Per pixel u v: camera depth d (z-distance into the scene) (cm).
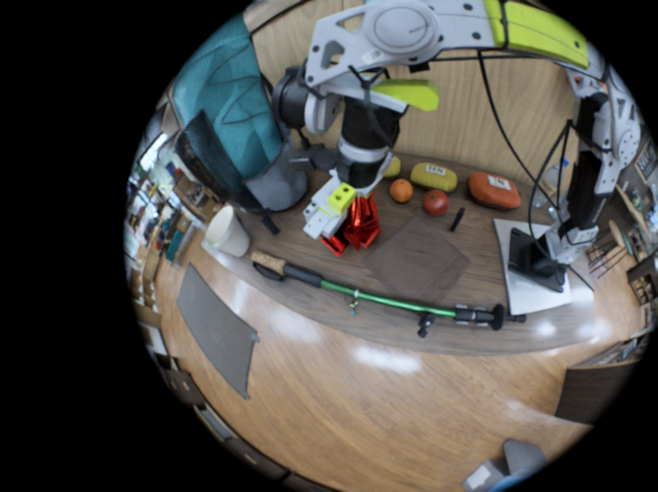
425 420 57.4
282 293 29.9
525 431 34.7
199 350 52.3
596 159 9.4
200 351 52.3
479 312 25.5
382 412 61.2
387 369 77.3
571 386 39.6
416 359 80.6
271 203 35.4
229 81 9.9
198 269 97.7
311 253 35.1
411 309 26.8
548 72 15.3
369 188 21.4
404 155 54.5
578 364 52.2
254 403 46.9
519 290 29.3
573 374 45.8
